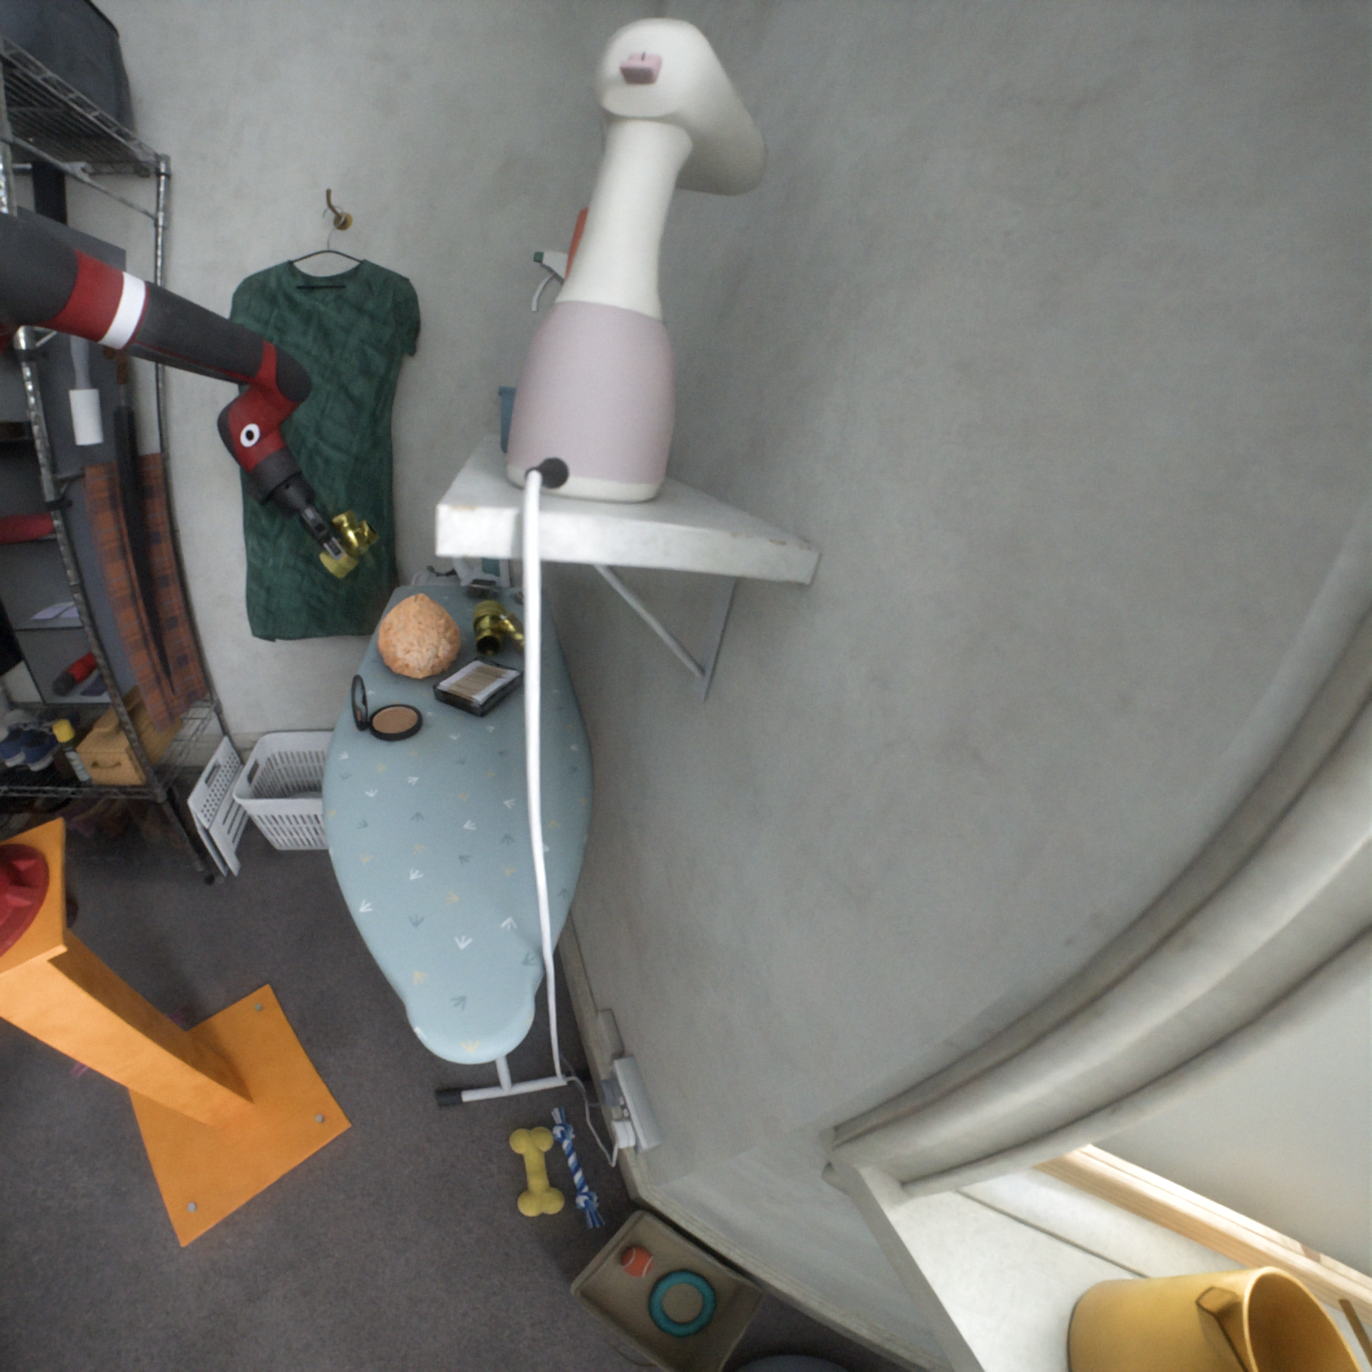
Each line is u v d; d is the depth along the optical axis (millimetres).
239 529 931
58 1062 403
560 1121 763
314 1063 705
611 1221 615
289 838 1123
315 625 1086
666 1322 442
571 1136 739
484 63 529
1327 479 54
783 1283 453
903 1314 307
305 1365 246
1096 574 119
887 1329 364
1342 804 53
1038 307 117
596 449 208
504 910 382
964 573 167
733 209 304
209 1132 475
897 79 132
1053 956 127
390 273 727
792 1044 264
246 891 979
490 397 1044
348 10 350
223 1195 398
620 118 131
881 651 210
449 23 441
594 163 771
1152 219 71
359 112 505
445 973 316
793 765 274
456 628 703
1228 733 83
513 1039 292
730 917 343
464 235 785
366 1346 302
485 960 336
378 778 471
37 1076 359
